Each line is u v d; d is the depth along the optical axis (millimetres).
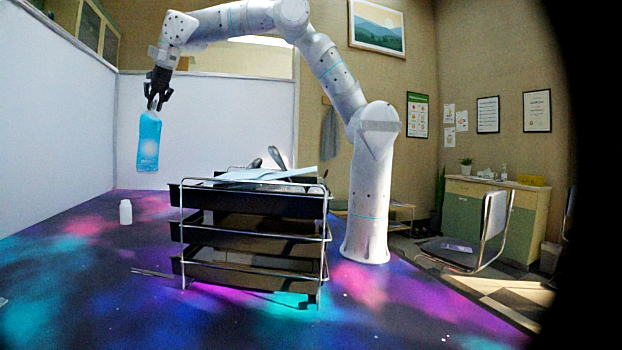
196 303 457
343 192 3074
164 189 1613
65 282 453
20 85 658
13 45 596
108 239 724
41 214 797
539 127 1884
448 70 3148
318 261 606
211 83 1635
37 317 327
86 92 1139
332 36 2942
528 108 2003
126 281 504
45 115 817
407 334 361
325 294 504
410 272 580
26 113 703
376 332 376
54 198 890
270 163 1738
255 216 728
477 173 2566
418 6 3224
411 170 3299
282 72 6731
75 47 988
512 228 1906
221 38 752
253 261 603
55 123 889
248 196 469
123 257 617
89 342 310
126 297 446
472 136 2795
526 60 1981
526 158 2053
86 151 1172
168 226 904
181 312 425
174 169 1619
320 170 2991
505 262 1982
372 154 647
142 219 962
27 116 710
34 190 759
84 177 1154
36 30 700
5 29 547
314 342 363
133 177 1570
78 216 911
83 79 1096
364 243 660
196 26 716
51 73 831
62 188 952
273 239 464
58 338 298
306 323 411
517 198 1877
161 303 444
